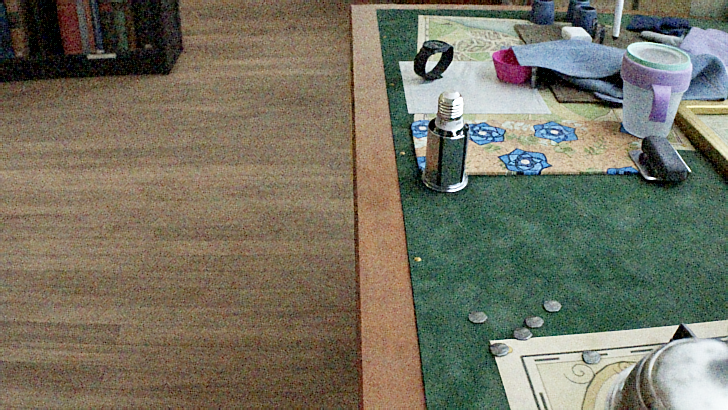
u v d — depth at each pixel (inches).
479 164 32.66
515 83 41.09
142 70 109.35
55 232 72.74
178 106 99.10
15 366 55.84
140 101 100.96
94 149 88.59
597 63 40.22
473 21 51.08
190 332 59.83
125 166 84.63
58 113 98.36
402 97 39.53
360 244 27.89
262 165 84.27
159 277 66.28
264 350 57.99
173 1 112.33
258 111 97.09
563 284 25.42
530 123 36.29
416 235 28.22
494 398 20.89
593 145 34.21
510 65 40.16
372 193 31.09
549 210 29.62
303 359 57.08
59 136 92.05
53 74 109.44
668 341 22.61
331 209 75.98
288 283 65.45
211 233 72.41
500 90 40.21
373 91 40.47
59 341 58.61
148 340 58.93
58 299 63.40
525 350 22.57
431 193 30.88
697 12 54.49
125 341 58.78
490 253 27.12
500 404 20.67
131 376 55.31
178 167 84.18
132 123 94.78
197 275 66.53
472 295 25.03
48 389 53.79
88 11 104.16
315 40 121.31
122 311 62.09
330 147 87.88
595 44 45.50
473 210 29.70
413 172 32.44
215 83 105.87
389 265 26.72
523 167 32.40
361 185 31.68
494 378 21.59
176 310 62.26
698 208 29.57
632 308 24.15
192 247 70.36
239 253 69.46
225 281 65.75
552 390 21.04
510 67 40.26
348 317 61.38
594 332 23.19
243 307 62.61
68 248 70.28
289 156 86.06
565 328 23.42
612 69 39.31
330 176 81.87
